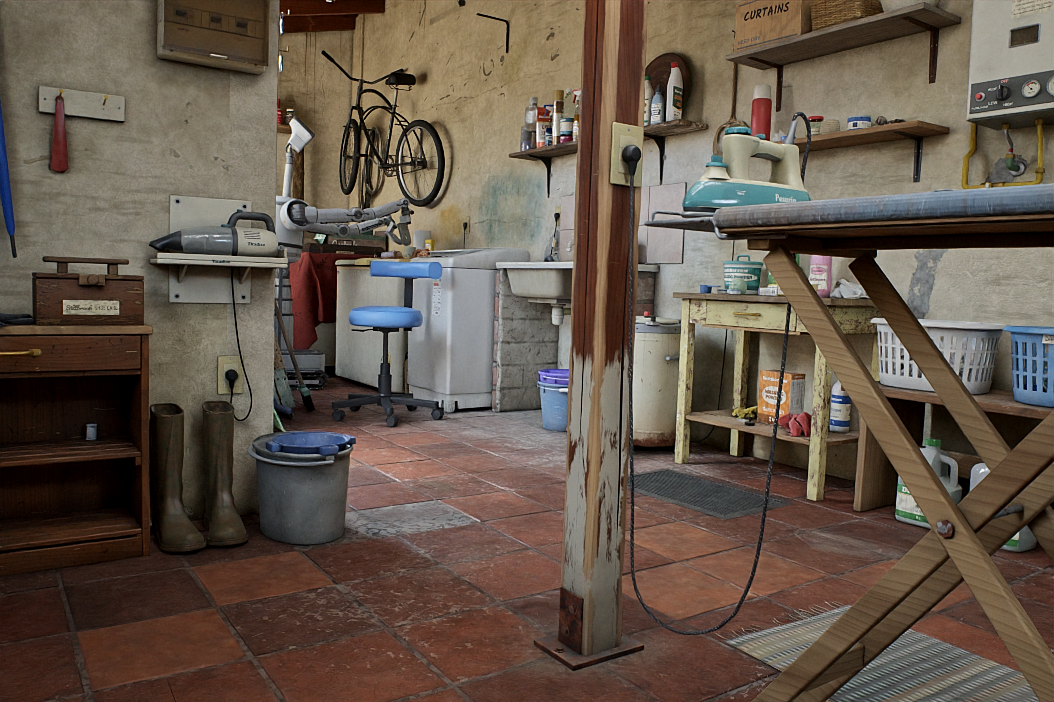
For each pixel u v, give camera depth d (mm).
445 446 3767
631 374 1595
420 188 6529
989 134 2858
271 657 1611
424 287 4912
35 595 1862
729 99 3856
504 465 3412
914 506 2695
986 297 2879
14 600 1828
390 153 6989
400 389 5221
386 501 2791
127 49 2275
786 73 3581
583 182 1621
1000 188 833
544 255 5127
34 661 1544
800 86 3521
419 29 6511
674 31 4150
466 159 5917
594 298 1598
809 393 3510
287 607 1860
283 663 1588
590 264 1607
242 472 2560
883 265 3211
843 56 3342
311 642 1685
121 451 2126
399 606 1892
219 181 2448
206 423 2371
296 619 1796
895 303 1227
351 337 5806
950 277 2987
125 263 2138
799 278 1124
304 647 1665
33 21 2140
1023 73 2536
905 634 1808
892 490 2952
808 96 3488
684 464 3549
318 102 7468
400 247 6848
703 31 3984
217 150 2437
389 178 7012
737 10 3501
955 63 2953
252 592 1939
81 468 2283
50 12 2160
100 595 1879
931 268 3047
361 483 3024
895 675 1607
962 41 2930
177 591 1925
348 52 7588
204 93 2402
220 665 1571
